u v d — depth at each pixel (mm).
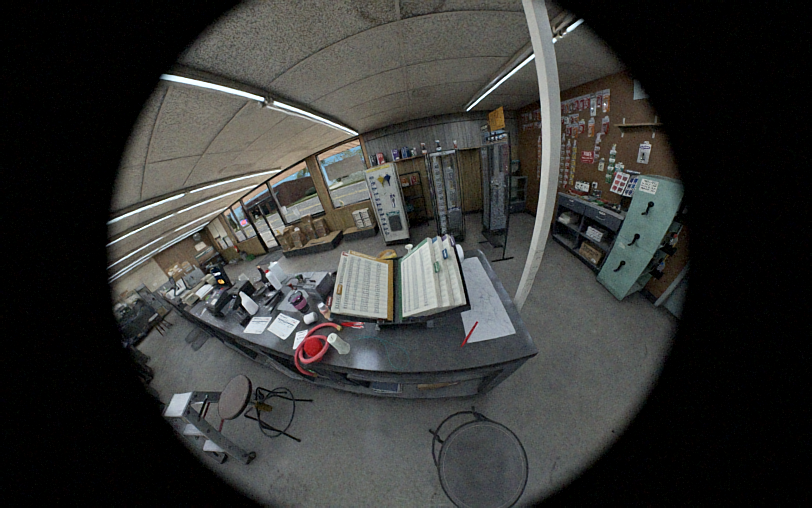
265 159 2193
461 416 766
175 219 1809
